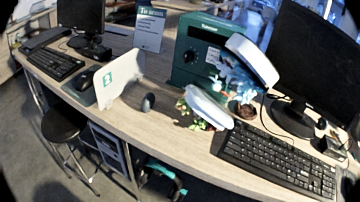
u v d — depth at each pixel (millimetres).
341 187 333
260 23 7370
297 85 458
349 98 355
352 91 339
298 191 335
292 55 423
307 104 462
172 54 801
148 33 748
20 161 1011
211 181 394
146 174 549
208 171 384
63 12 691
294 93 474
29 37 1926
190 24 453
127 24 3957
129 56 737
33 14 1806
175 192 515
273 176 369
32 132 1289
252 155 406
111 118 460
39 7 1941
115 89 556
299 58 415
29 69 607
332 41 323
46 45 760
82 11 643
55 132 679
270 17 8979
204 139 455
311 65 401
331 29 308
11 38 1624
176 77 583
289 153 412
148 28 737
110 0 3257
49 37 774
